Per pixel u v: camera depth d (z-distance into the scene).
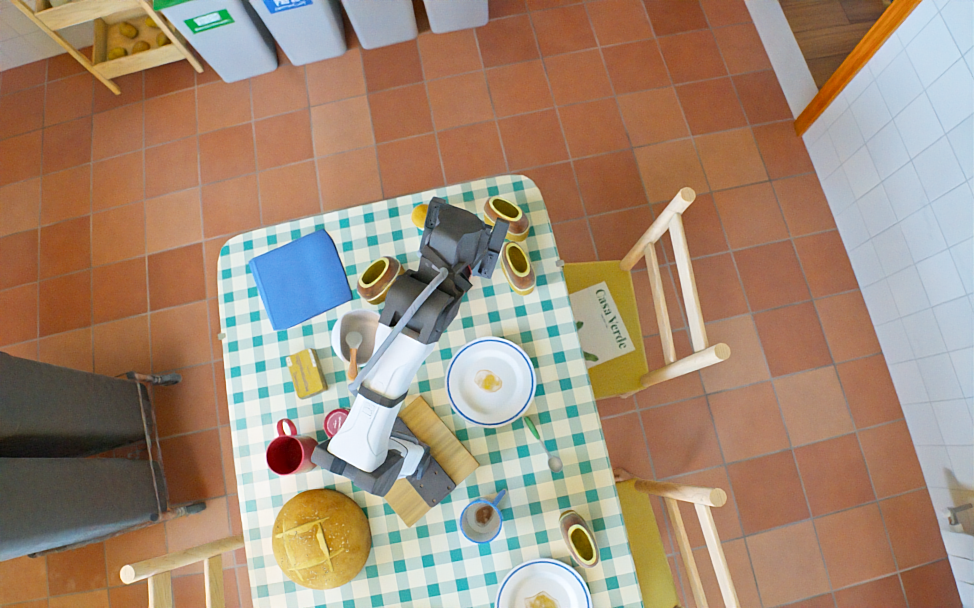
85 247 2.090
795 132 2.094
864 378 1.867
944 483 1.690
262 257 1.240
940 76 1.392
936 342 1.621
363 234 1.249
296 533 1.003
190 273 2.046
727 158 2.077
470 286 0.673
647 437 1.851
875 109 1.665
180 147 2.177
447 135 2.139
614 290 1.503
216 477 1.867
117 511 1.489
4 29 2.123
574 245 2.016
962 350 1.523
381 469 0.681
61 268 2.074
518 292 1.180
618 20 2.240
